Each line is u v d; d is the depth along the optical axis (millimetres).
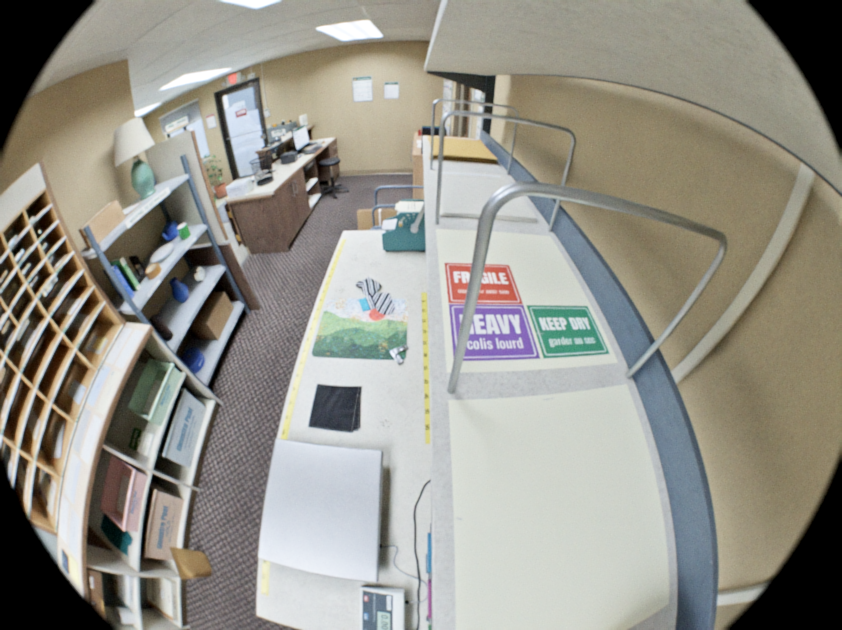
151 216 1275
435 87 3469
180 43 778
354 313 1025
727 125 126
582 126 464
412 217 1170
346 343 927
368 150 4268
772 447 79
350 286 1134
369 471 587
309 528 467
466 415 242
